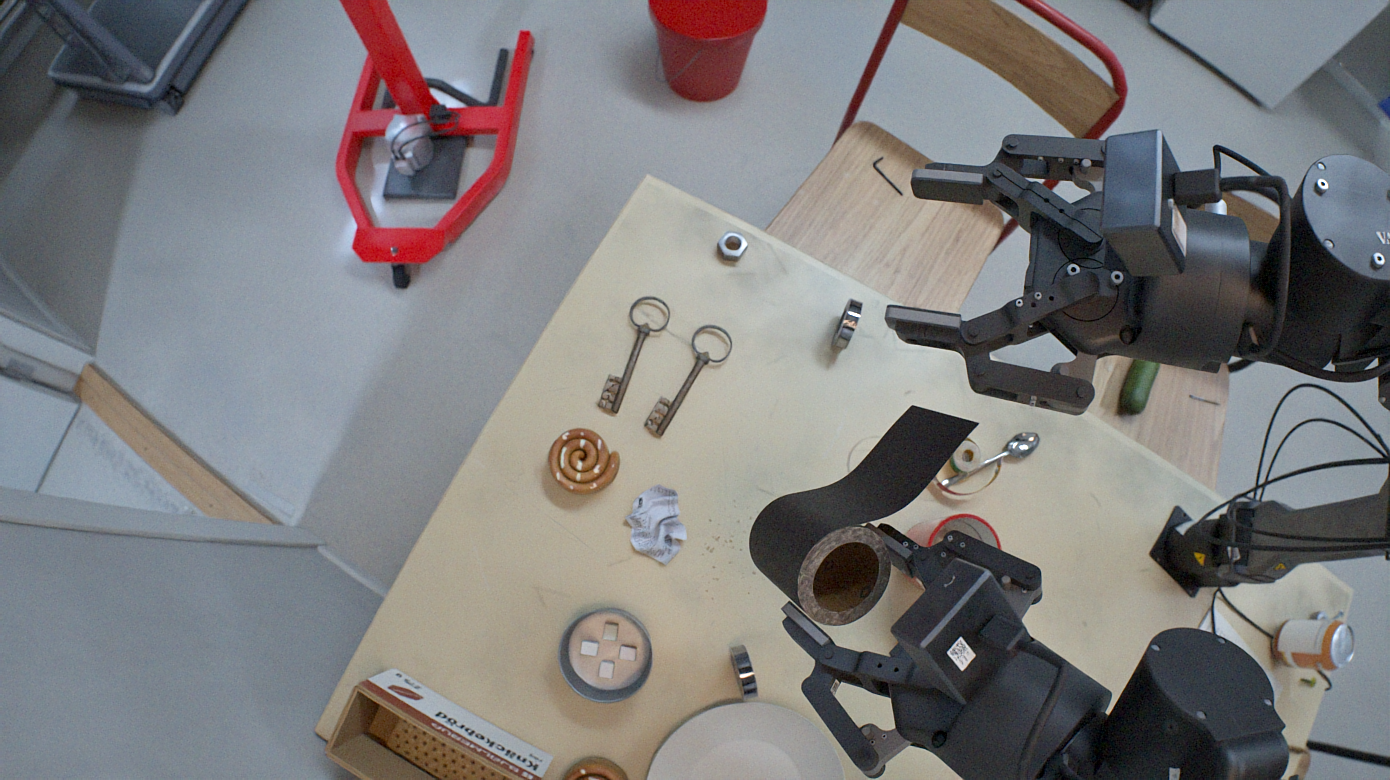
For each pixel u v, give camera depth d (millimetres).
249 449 1457
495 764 566
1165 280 251
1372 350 217
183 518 965
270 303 1545
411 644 682
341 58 1729
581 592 702
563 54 1734
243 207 1609
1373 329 210
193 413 1472
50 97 1720
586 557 711
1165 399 1066
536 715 669
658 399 754
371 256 1479
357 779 624
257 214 1604
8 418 1224
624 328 773
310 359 1513
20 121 1698
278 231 1593
